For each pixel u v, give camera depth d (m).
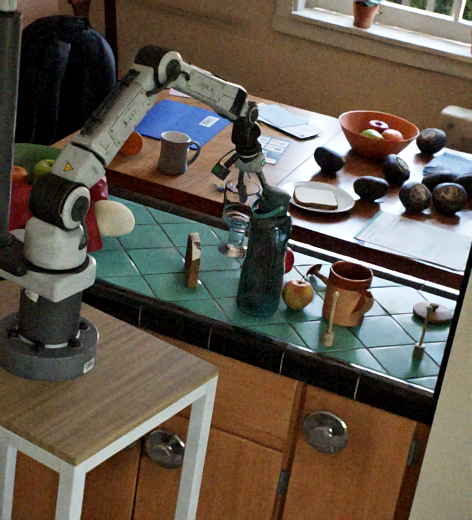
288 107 4.051
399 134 3.737
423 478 2.307
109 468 2.610
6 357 2.081
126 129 2.070
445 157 3.758
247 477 2.482
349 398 2.329
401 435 2.312
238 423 2.456
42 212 1.999
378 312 2.524
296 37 4.543
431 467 2.292
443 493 2.302
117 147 2.065
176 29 4.714
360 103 4.541
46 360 2.059
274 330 2.398
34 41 3.710
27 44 3.715
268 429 2.421
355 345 2.391
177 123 3.766
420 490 2.319
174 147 3.387
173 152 3.395
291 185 3.433
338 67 4.523
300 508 2.460
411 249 3.204
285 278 2.600
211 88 2.221
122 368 2.148
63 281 2.012
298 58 4.569
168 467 2.543
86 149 2.020
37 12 4.011
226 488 2.512
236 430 2.464
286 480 2.460
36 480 2.700
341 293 2.422
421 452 2.321
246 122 2.332
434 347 2.428
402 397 2.262
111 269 2.526
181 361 2.195
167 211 2.811
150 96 2.090
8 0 1.889
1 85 1.936
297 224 3.252
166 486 2.570
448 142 4.267
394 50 4.405
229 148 3.660
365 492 2.388
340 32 4.456
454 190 3.436
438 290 2.640
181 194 3.346
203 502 2.548
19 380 2.072
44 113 3.709
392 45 4.401
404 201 3.397
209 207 3.328
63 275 2.023
